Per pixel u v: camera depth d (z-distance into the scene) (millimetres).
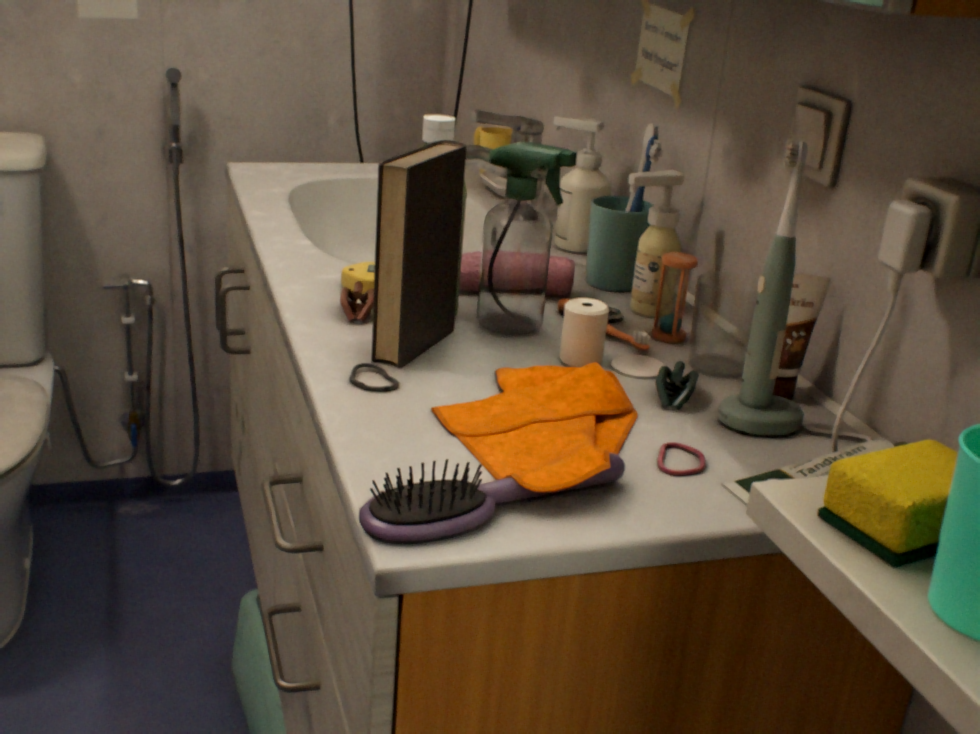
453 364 1113
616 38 1522
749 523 865
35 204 2011
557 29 1727
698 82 1310
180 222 2213
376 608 792
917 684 585
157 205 2243
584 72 1634
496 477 898
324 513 993
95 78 2116
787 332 1064
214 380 2425
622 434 989
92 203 2205
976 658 574
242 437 1785
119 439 2417
